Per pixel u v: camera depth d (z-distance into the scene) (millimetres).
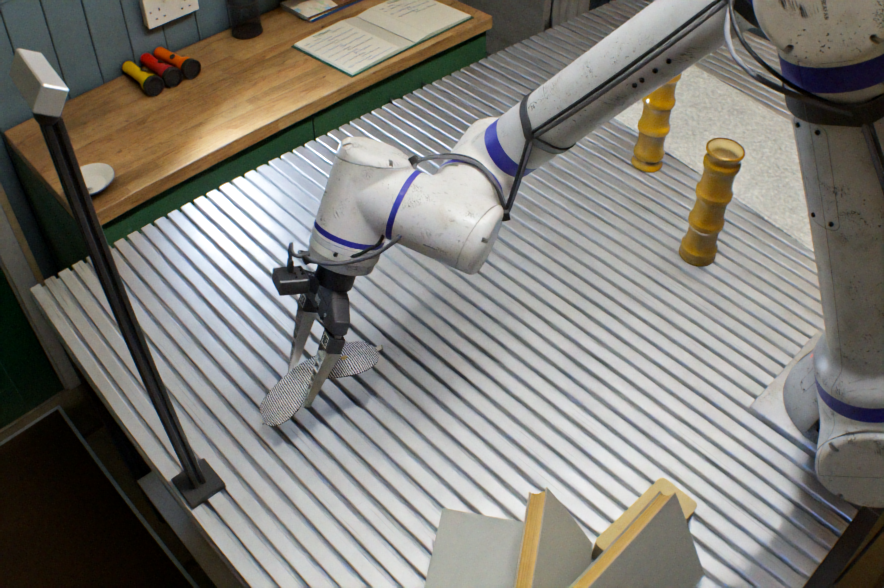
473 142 1109
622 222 1576
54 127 697
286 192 1636
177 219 1574
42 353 2194
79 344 1337
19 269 1986
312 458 1188
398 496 1158
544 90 1004
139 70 1874
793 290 1446
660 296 1434
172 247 1515
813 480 1157
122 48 1899
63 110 1817
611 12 2228
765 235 1555
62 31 1753
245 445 1202
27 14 1665
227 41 2038
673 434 1231
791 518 1112
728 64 2035
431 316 1396
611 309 1411
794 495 1139
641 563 951
